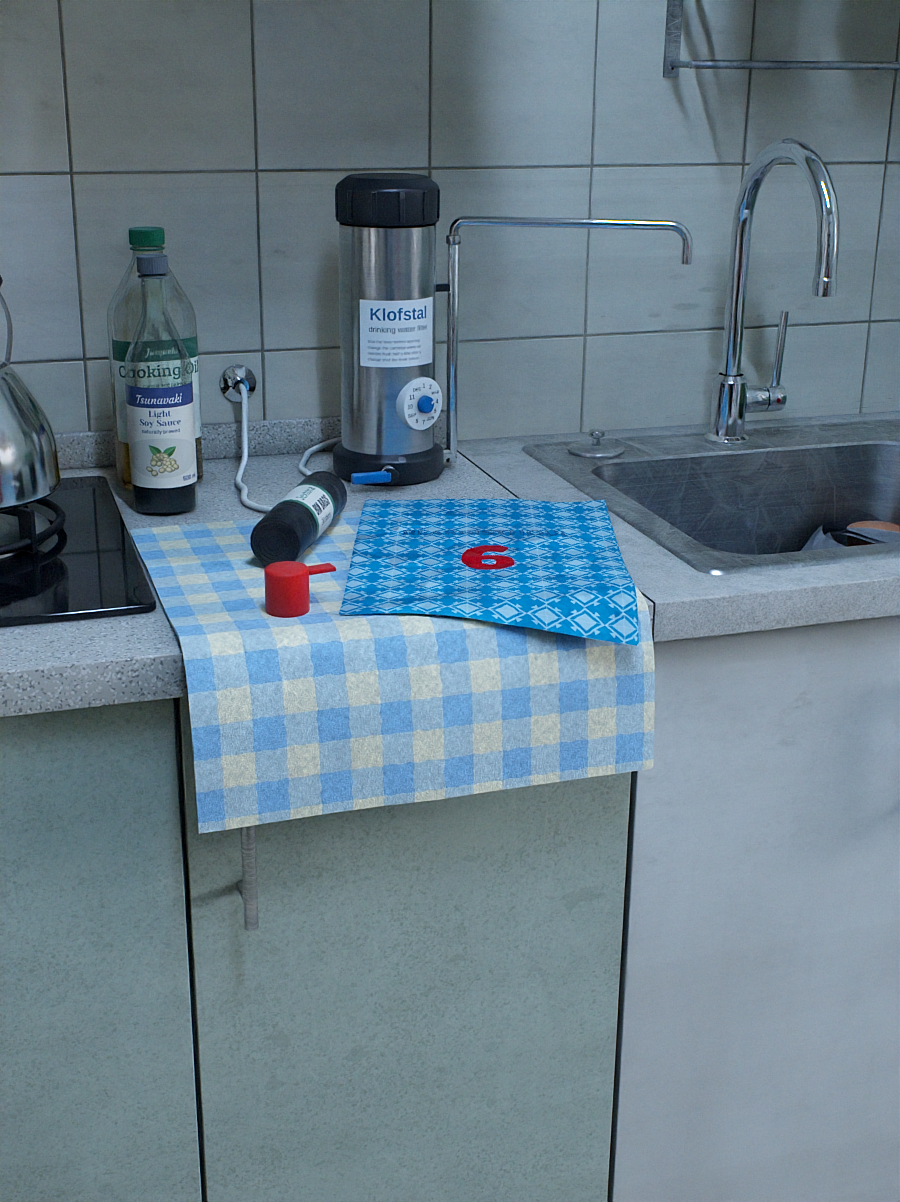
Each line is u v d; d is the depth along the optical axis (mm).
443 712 1245
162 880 1276
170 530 1484
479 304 1807
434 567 1382
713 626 1339
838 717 1440
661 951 1467
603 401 1898
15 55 1566
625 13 1746
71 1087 1314
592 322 1858
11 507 1378
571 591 1308
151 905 1280
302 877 1316
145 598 1287
